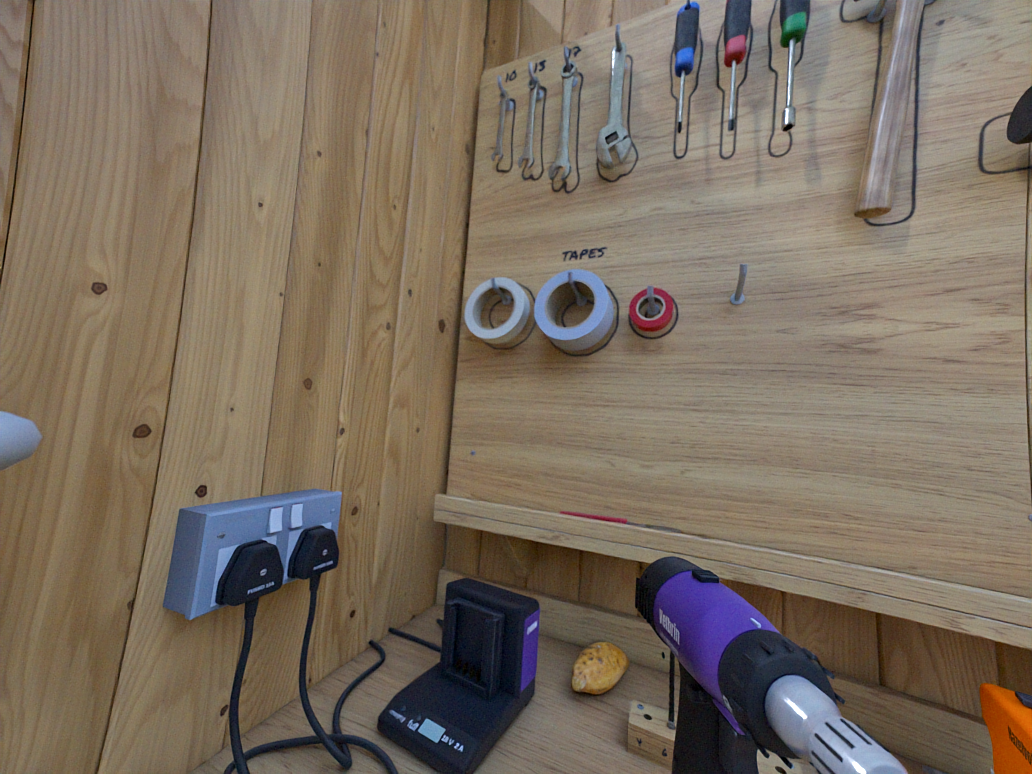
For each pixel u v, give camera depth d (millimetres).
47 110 311
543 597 691
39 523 311
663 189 664
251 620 387
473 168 858
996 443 483
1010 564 470
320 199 515
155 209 364
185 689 400
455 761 403
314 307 512
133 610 363
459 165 808
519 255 761
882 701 510
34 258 305
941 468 497
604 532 536
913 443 509
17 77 300
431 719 443
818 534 536
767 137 610
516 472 719
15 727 310
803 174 586
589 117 731
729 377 597
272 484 468
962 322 504
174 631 388
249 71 435
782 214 591
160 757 388
